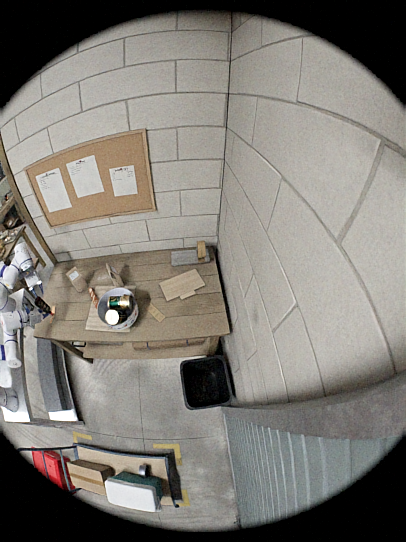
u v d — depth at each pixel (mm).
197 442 1250
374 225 189
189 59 514
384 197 160
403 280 145
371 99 105
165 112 740
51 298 1158
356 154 187
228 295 1253
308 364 373
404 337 135
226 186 1030
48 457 679
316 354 345
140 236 1363
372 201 184
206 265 1385
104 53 376
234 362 1191
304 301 400
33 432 934
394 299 160
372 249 199
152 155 922
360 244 223
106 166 903
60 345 1195
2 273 725
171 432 1303
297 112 288
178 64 531
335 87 156
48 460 652
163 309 1164
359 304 231
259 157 542
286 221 452
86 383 1503
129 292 1083
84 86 499
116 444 1150
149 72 542
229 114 750
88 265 1365
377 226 184
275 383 552
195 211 1263
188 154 949
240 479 759
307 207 355
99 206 1096
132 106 677
